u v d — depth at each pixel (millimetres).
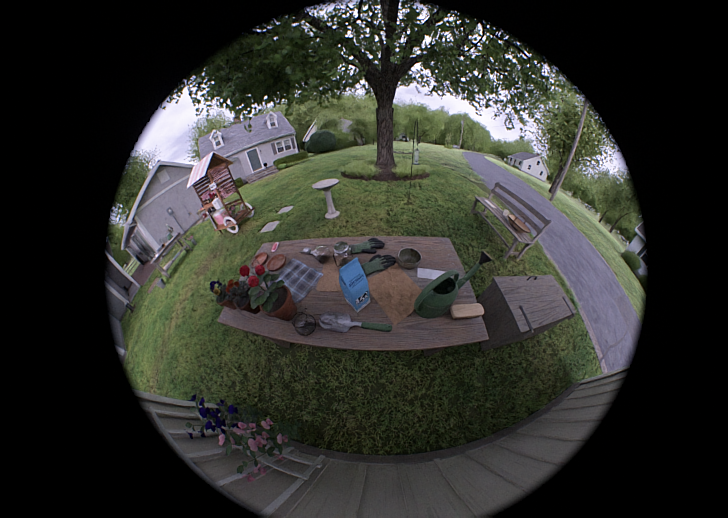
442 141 41212
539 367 791
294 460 380
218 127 8279
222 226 2590
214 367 877
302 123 21081
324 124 14193
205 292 1519
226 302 545
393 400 875
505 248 1952
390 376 1021
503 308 856
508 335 761
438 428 698
